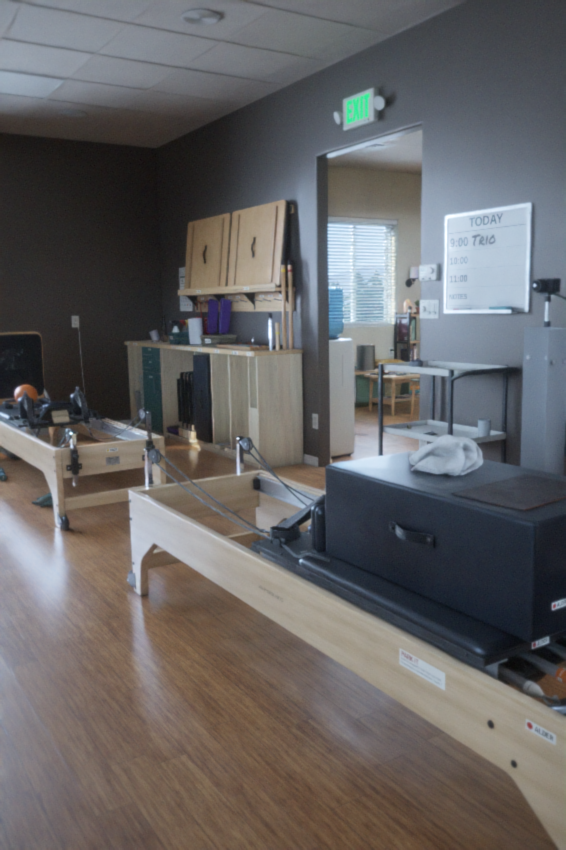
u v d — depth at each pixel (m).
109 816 1.846
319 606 2.051
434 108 4.412
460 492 1.799
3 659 2.690
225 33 4.570
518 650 1.650
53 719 2.289
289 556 2.273
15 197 7.106
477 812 1.836
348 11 4.267
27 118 6.501
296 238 5.757
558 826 1.421
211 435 6.367
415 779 1.968
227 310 6.675
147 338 7.979
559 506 1.677
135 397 7.903
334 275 9.253
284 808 1.864
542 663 1.716
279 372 5.726
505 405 4.117
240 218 6.294
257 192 6.172
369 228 9.443
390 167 9.157
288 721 2.254
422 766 2.022
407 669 1.757
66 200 7.361
